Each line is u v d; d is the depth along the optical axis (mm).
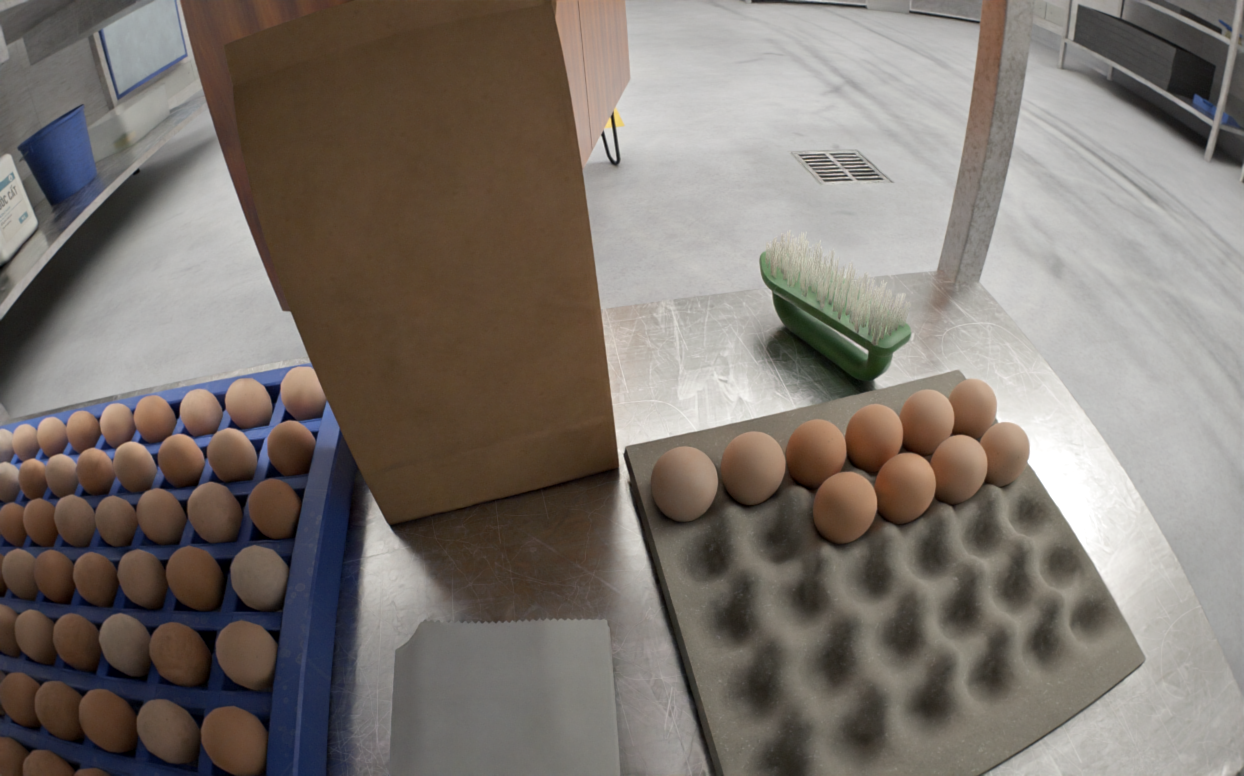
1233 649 407
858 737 292
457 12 279
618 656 356
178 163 2048
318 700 320
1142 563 334
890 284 612
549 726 295
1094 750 247
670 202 1241
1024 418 460
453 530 434
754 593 354
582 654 325
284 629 333
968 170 537
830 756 281
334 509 418
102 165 1551
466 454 416
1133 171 1431
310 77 271
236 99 264
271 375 517
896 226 1135
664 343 566
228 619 345
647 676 345
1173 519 571
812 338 537
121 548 385
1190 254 1057
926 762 257
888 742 275
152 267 1332
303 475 437
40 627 302
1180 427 681
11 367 1088
